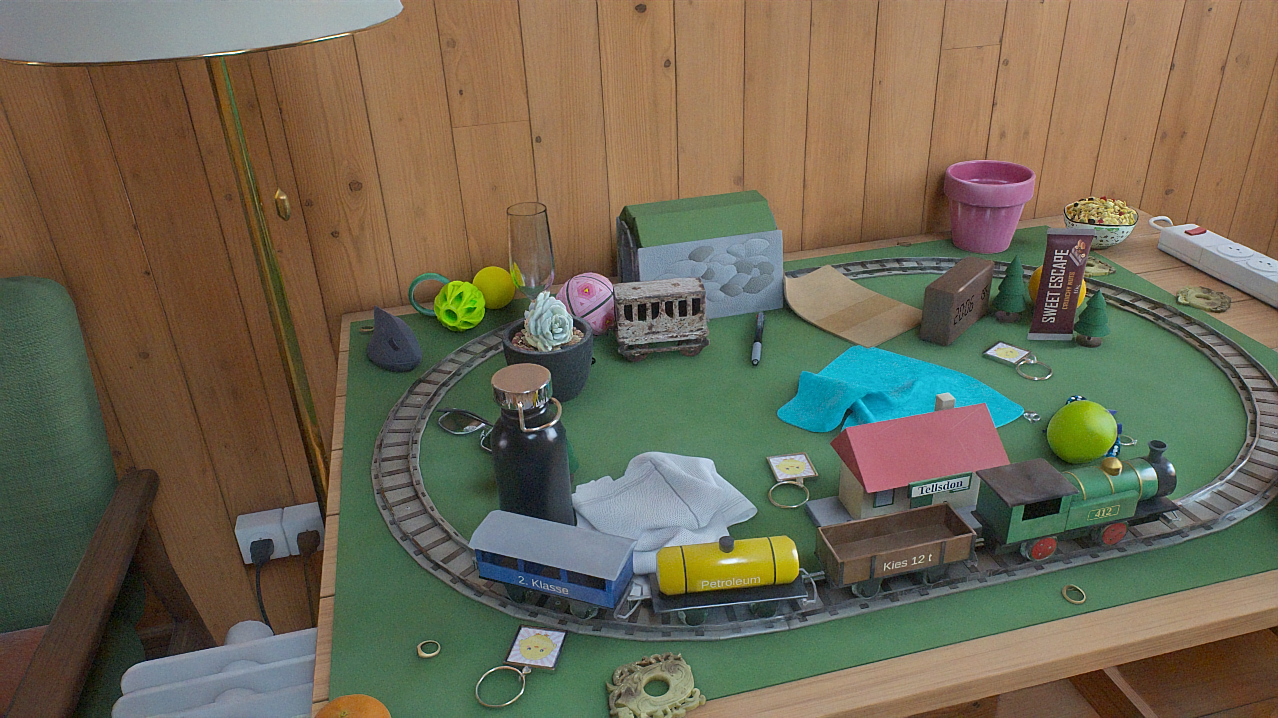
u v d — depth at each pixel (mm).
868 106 1529
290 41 801
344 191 1388
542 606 874
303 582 1688
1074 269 1232
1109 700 1345
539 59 1368
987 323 1346
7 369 1236
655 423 1150
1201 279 1450
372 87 1331
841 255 1586
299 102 1317
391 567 938
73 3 752
